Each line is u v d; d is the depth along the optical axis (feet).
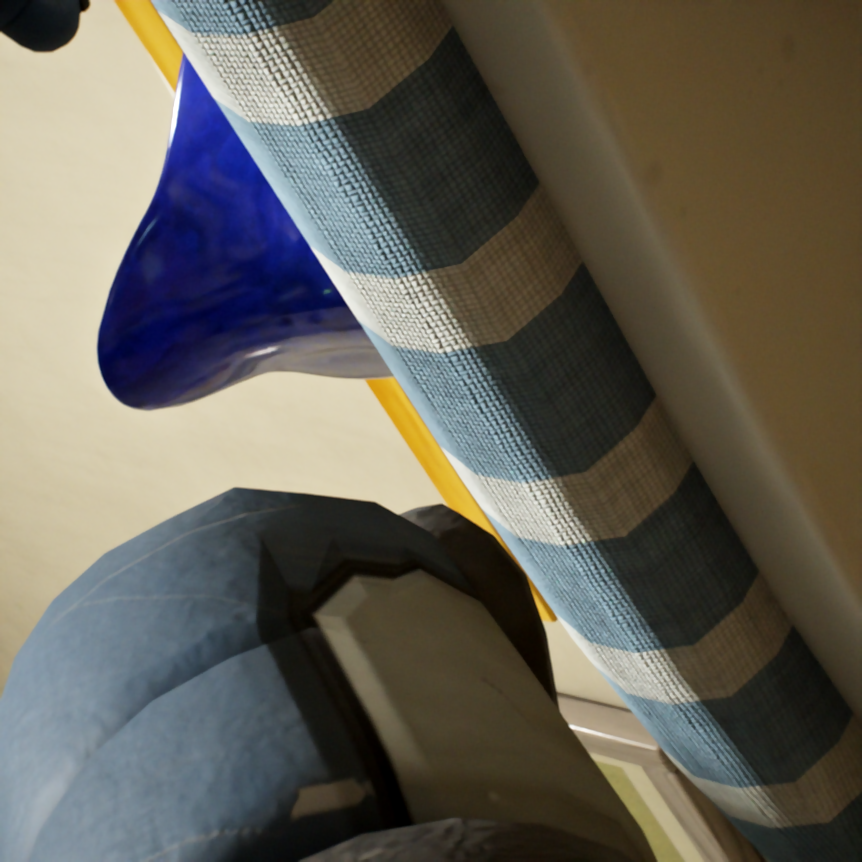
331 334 1.304
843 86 0.804
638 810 4.694
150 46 2.474
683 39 0.732
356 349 1.346
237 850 0.196
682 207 0.743
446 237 0.736
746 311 0.778
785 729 0.919
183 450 4.525
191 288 1.299
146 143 3.692
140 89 3.576
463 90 0.720
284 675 0.214
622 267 0.766
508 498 0.830
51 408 4.691
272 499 0.252
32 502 5.143
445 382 0.788
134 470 4.721
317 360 1.369
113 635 0.232
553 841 0.190
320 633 0.221
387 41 0.696
